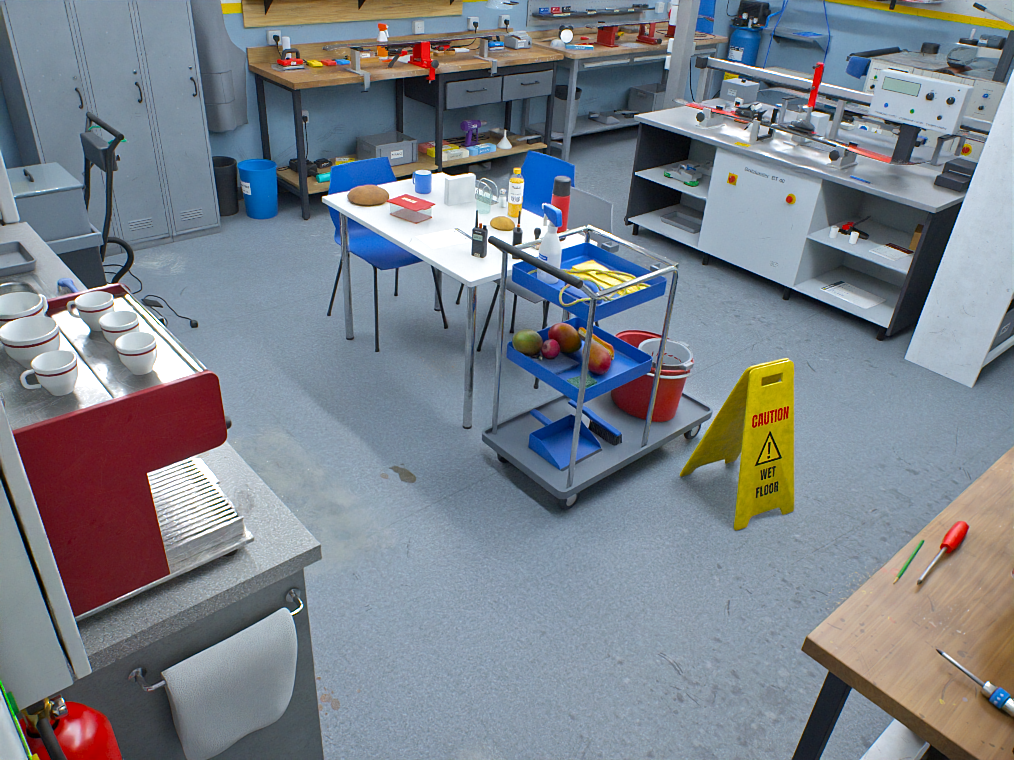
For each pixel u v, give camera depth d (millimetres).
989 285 3829
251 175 5190
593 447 3180
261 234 5158
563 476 3020
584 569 2819
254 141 5519
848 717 2373
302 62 5179
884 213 4709
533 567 2812
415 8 5864
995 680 1408
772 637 2611
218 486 1703
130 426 1254
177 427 1311
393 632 2537
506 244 2674
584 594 2720
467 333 3239
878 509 3193
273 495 1689
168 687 1386
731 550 2945
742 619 2668
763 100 8515
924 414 3809
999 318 3841
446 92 5677
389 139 6024
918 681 1396
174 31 4433
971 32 6269
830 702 1512
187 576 1486
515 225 3540
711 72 7541
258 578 1506
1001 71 6024
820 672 2505
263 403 3560
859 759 2259
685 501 3164
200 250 4894
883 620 1510
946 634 1490
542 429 3164
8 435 699
